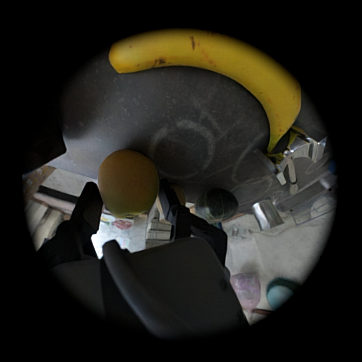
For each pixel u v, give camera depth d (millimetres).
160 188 100
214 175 132
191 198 185
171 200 76
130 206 68
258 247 741
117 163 63
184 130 80
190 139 87
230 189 167
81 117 56
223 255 59
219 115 69
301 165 116
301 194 354
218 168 121
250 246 816
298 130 52
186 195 175
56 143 51
